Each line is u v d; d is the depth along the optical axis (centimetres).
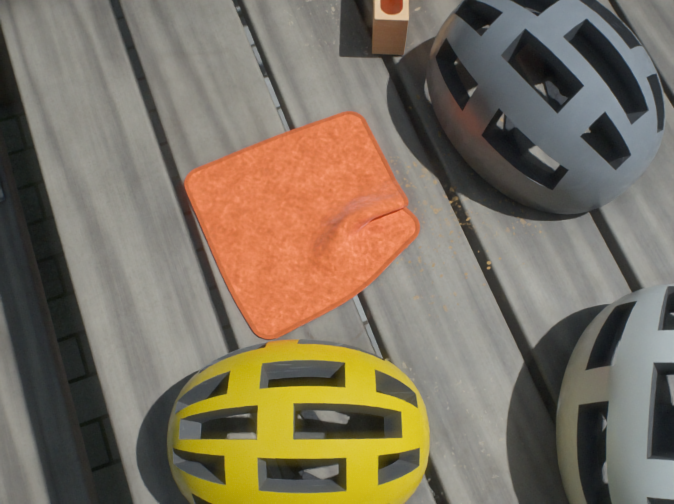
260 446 52.9
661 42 117.7
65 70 77.9
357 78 78.5
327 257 70.4
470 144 71.0
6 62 150.4
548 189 68.7
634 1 120.3
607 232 73.9
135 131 75.7
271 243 71.6
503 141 69.6
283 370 57.3
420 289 70.7
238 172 74.1
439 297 70.4
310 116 76.8
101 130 75.6
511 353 68.7
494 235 72.7
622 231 73.2
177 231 72.1
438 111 73.5
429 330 69.3
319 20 80.9
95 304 69.4
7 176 107.4
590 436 60.5
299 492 53.5
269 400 53.9
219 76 78.1
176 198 73.8
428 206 73.6
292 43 79.8
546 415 66.9
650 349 56.6
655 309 59.1
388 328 69.3
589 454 60.3
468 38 67.2
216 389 58.1
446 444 65.8
